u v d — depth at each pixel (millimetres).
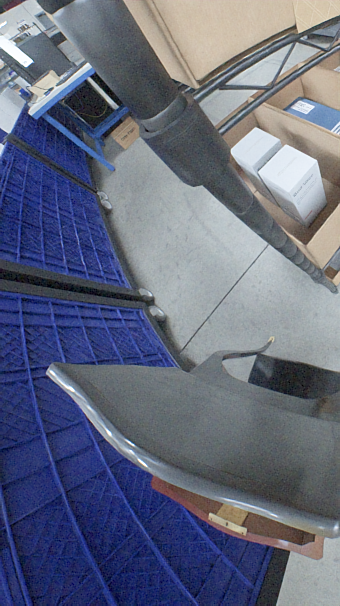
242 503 89
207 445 141
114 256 977
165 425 145
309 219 546
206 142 101
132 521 164
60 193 873
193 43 77
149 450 101
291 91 708
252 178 534
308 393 648
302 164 430
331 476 138
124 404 144
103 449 246
